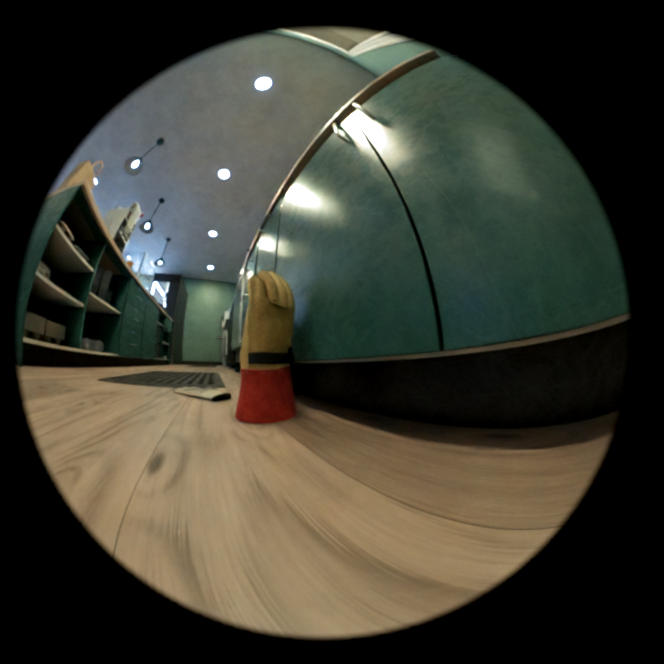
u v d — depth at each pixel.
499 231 0.084
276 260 0.568
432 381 0.210
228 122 0.724
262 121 0.836
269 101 0.592
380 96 0.141
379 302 0.206
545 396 0.075
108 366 0.709
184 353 3.742
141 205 1.271
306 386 0.500
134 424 0.137
